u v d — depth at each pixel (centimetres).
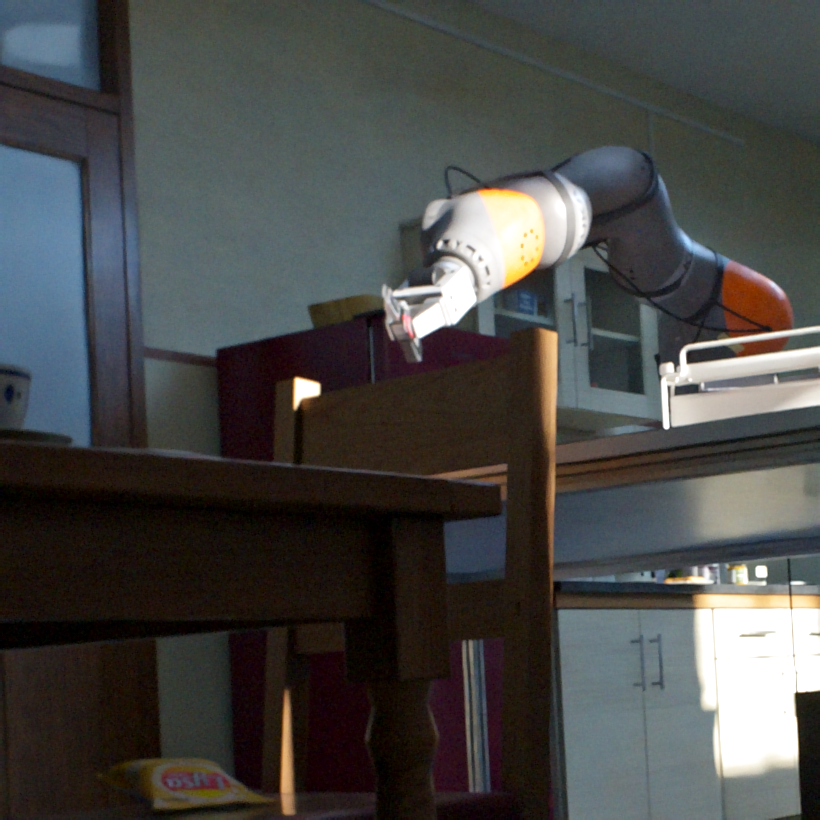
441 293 238.2
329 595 153.6
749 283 313.8
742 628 604.2
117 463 129.4
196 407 489.2
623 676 548.7
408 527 158.8
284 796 194.3
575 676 529.7
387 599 157.6
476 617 190.2
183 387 486.1
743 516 275.7
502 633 187.6
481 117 594.5
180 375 485.5
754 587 607.5
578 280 583.3
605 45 639.4
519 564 186.0
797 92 702.9
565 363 574.9
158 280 481.6
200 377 491.0
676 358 322.3
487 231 249.1
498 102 602.1
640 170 286.1
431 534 161.1
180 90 492.0
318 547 152.9
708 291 309.0
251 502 141.0
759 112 725.4
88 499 133.0
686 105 694.2
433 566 161.1
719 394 235.2
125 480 129.8
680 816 568.1
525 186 267.3
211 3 503.1
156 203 482.7
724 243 709.6
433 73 576.6
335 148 538.7
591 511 254.2
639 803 551.1
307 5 533.2
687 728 574.4
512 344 189.7
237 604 145.3
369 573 157.6
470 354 480.6
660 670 557.9
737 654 600.7
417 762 158.9
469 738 373.9
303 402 210.9
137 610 137.3
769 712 614.4
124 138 474.8
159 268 482.1
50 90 456.9
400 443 200.0
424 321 236.0
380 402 202.7
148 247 479.6
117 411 467.7
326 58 538.1
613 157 285.6
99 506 135.1
